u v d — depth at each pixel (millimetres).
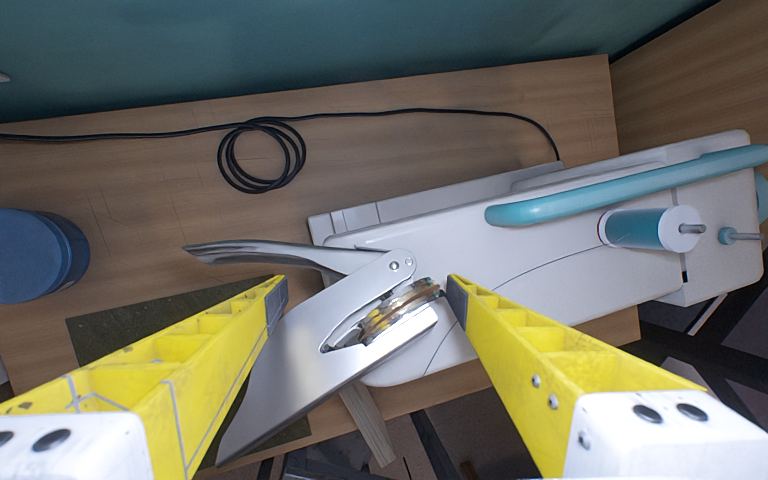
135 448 56
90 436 51
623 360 78
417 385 523
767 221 443
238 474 1204
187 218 439
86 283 420
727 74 452
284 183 453
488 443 1411
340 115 466
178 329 94
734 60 442
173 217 435
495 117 520
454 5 359
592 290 223
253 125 433
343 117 472
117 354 77
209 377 81
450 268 201
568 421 65
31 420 54
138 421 57
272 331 143
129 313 431
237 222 452
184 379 70
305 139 463
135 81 386
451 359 205
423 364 201
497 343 101
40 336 413
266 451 480
